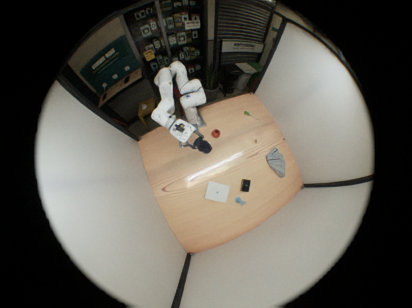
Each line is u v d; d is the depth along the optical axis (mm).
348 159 216
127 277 111
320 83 270
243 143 881
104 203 285
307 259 125
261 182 805
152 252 365
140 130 1810
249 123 924
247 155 858
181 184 813
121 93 1091
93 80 564
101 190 301
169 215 755
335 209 212
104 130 446
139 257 264
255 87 903
